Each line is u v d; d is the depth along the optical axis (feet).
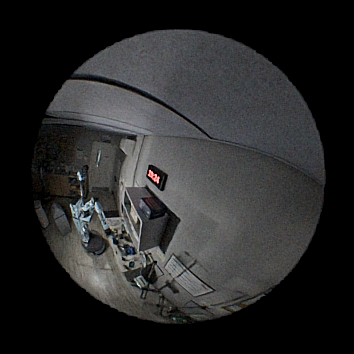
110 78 0.366
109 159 10.365
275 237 0.707
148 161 3.617
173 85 0.517
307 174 0.419
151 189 3.274
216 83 0.370
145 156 3.883
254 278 0.617
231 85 0.330
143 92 0.674
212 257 1.433
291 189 0.667
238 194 1.327
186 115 1.075
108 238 5.338
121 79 0.420
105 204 8.970
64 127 4.157
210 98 0.564
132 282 2.822
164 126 1.875
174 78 0.427
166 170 2.718
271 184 0.940
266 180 1.006
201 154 1.913
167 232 2.506
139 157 4.419
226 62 0.173
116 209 9.186
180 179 2.294
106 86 0.434
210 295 1.043
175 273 2.062
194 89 0.513
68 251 1.723
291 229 0.520
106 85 0.418
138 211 2.157
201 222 1.770
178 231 2.199
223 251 1.310
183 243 2.038
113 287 1.785
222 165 1.574
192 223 1.925
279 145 0.594
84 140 6.957
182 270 1.887
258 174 1.109
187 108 0.875
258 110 0.405
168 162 2.681
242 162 1.312
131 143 5.019
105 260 3.406
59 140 3.963
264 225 0.916
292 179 0.664
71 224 3.835
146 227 2.005
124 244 3.471
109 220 4.442
